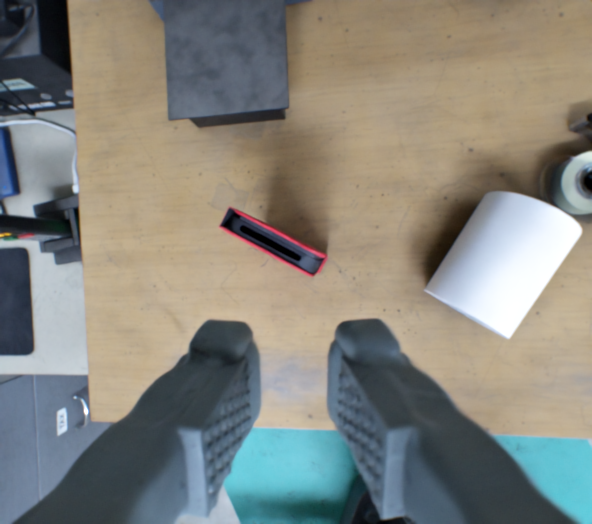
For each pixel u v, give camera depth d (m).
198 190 0.388
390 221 0.360
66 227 0.534
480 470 0.057
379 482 0.070
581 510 0.454
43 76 0.473
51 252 0.562
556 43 0.332
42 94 0.520
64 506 0.052
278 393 0.383
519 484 0.055
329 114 0.365
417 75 0.351
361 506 0.448
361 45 0.358
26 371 0.610
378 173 0.360
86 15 0.400
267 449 0.511
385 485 0.068
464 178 0.348
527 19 0.335
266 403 0.385
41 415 1.072
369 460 0.073
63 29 0.462
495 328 0.276
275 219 0.377
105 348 0.411
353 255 0.366
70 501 0.053
